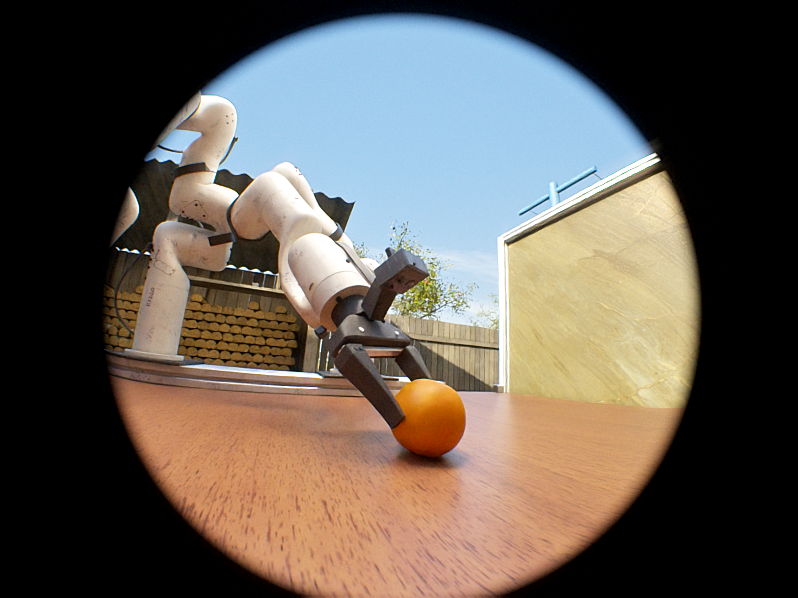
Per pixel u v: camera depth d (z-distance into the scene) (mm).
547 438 294
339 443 243
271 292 2116
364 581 77
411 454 226
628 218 633
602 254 699
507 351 980
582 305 741
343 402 494
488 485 167
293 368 3163
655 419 378
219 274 2976
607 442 267
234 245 2688
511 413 478
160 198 1953
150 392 347
